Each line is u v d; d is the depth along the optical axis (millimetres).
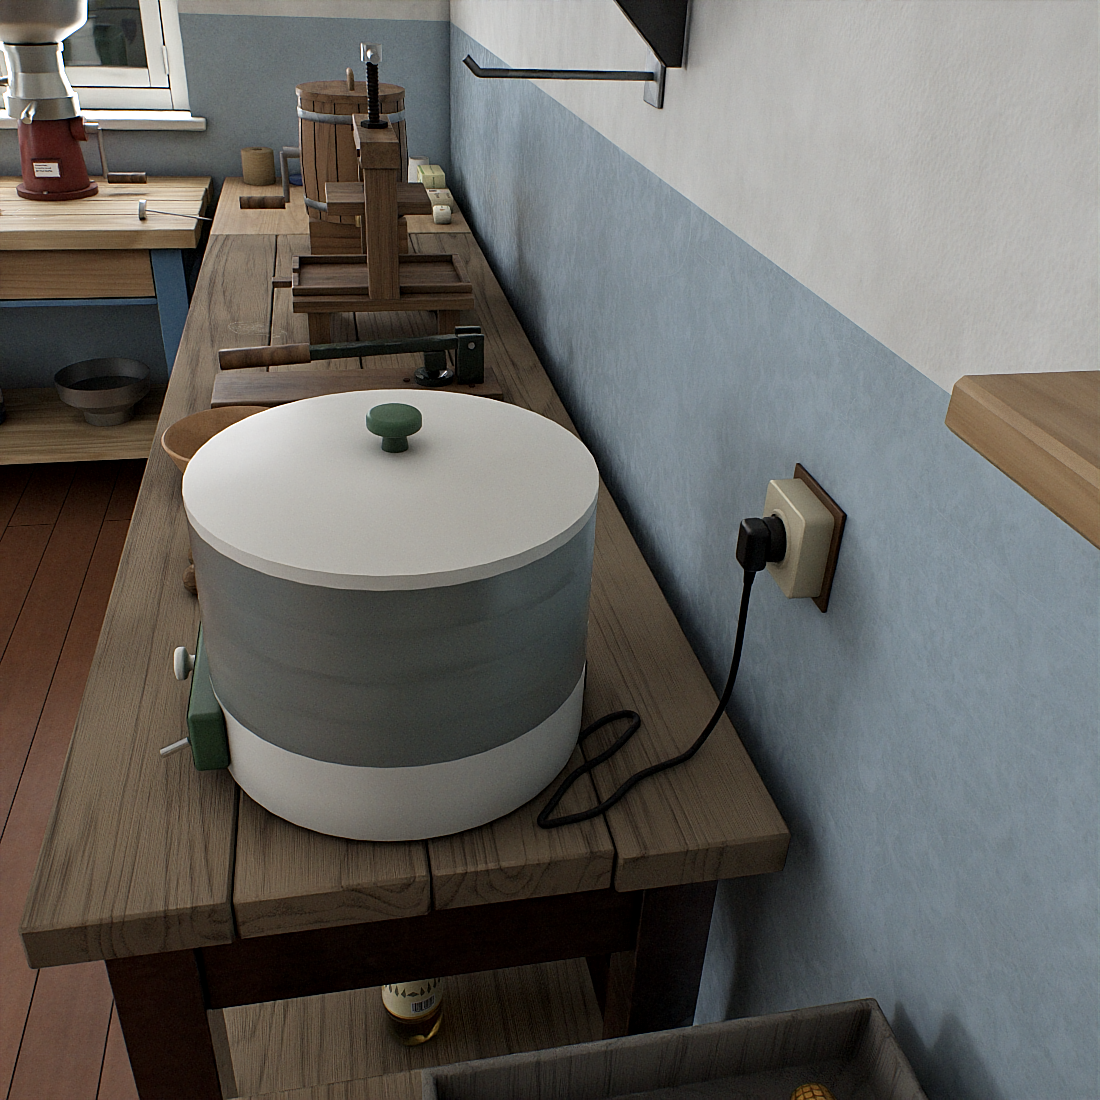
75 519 2862
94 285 2502
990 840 650
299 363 1586
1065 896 584
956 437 658
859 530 788
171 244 2443
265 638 941
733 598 1052
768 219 913
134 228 2422
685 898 955
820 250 821
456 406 927
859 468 782
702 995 1232
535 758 870
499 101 2186
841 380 801
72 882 805
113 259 2481
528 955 974
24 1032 1564
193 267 2931
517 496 799
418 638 950
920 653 715
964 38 624
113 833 849
